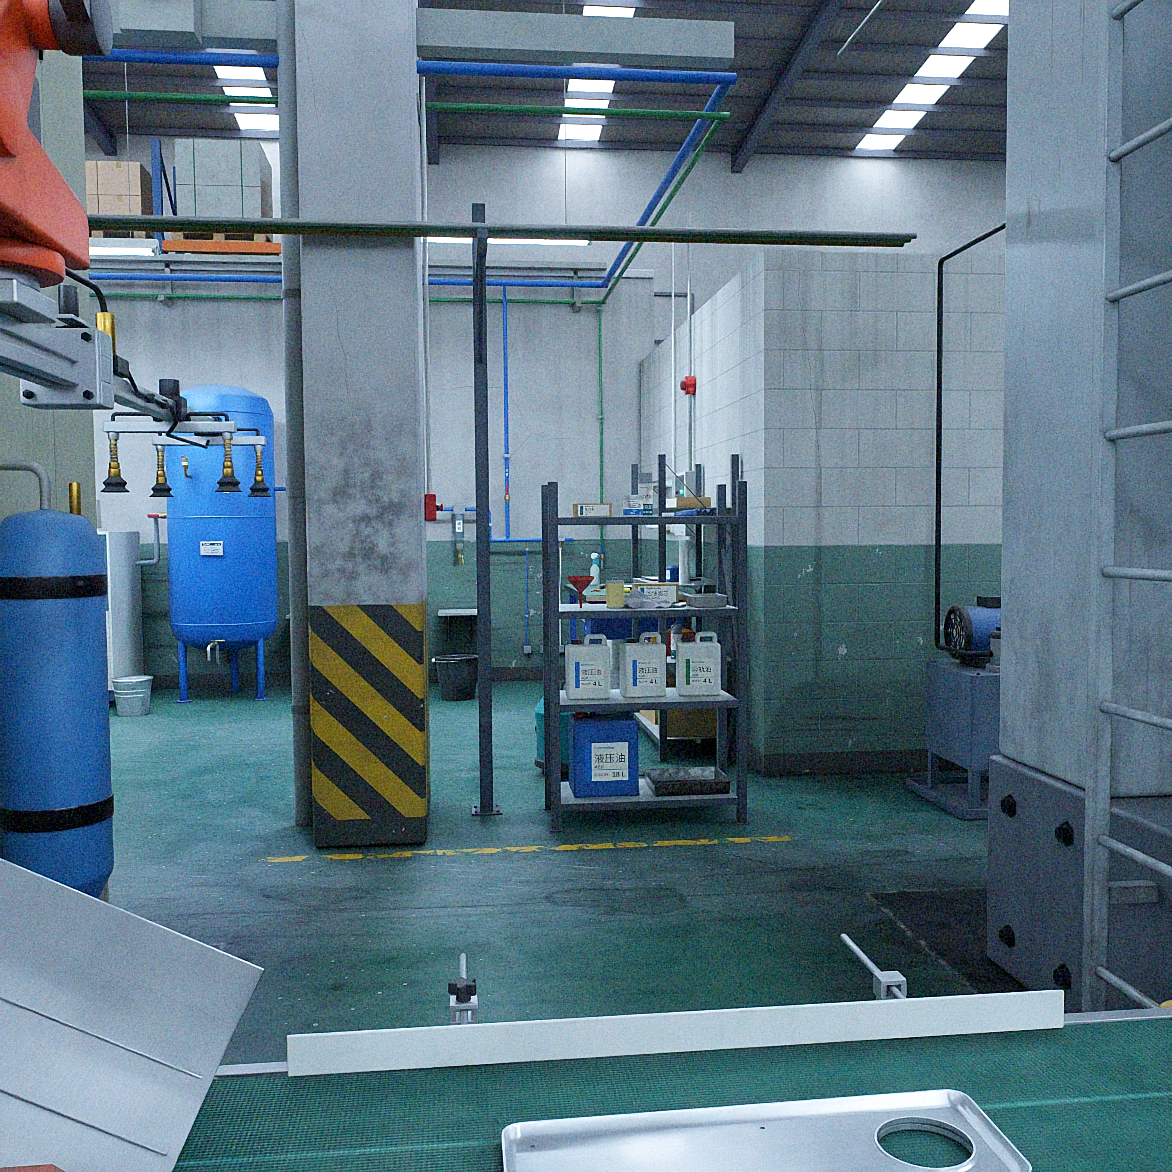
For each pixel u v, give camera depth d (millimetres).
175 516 8412
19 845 2518
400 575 4590
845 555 5857
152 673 9262
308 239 4476
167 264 9073
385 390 4543
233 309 9180
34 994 1148
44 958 1223
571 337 9509
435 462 9435
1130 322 2744
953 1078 1242
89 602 2561
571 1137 1117
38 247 970
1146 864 2348
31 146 925
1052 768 3044
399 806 4641
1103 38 2443
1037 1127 1140
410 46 4488
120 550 8477
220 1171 1074
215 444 1891
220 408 8306
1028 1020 1349
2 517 2669
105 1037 1129
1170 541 2788
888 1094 1167
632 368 9584
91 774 2573
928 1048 1314
